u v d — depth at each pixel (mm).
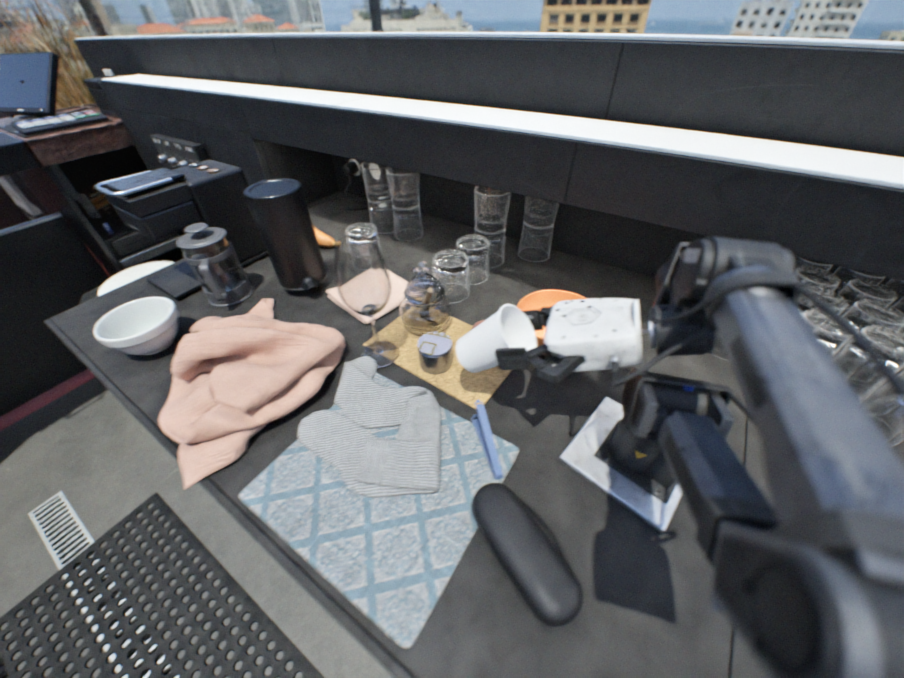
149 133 1301
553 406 569
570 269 870
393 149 732
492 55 662
